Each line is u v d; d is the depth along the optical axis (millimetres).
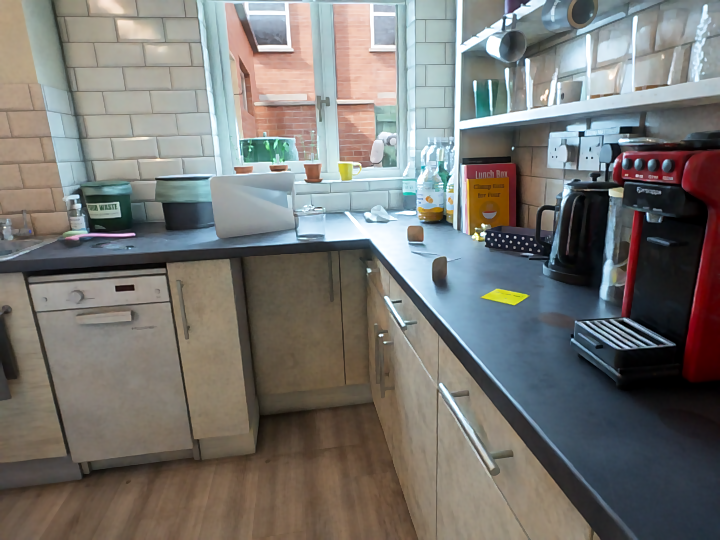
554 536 518
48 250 1575
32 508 1604
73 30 1900
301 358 1997
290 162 2354
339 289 1941
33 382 1563
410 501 1314
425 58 2152
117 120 2013
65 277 1502
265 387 2005
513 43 1210
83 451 1666
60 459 1704
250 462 1804
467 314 848
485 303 903
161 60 1980
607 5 1064
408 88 2217
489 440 689
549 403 550
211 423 1710
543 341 722
